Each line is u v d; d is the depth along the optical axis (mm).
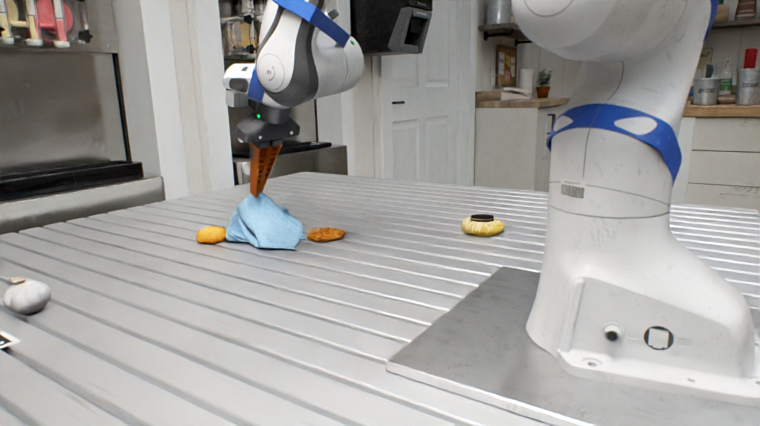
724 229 957
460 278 741
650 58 464
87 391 480
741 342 428
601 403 421
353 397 457
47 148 1335
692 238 905
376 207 1213
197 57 1562
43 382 494
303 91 698
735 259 792
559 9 382
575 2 374
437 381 466
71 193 1230
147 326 610
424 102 3027
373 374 494
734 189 1917
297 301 673
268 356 547
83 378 500
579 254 477
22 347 566
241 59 1828
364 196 1345
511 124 3382
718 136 1911
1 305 689
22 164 1290
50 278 783
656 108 449
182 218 1151
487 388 446
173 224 1098
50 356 544
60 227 1097
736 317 431
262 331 590
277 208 1000
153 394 470
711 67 1934
